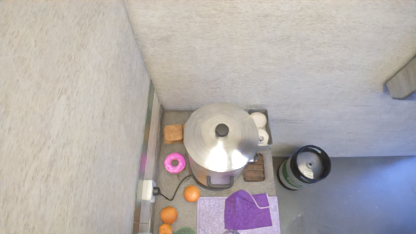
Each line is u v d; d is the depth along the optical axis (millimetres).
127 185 728
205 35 786
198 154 714
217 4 671
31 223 295
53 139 355
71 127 409
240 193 1074
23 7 270
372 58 871
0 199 242
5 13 239
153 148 1072
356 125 1481
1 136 248
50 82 344
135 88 803
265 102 1210
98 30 503
